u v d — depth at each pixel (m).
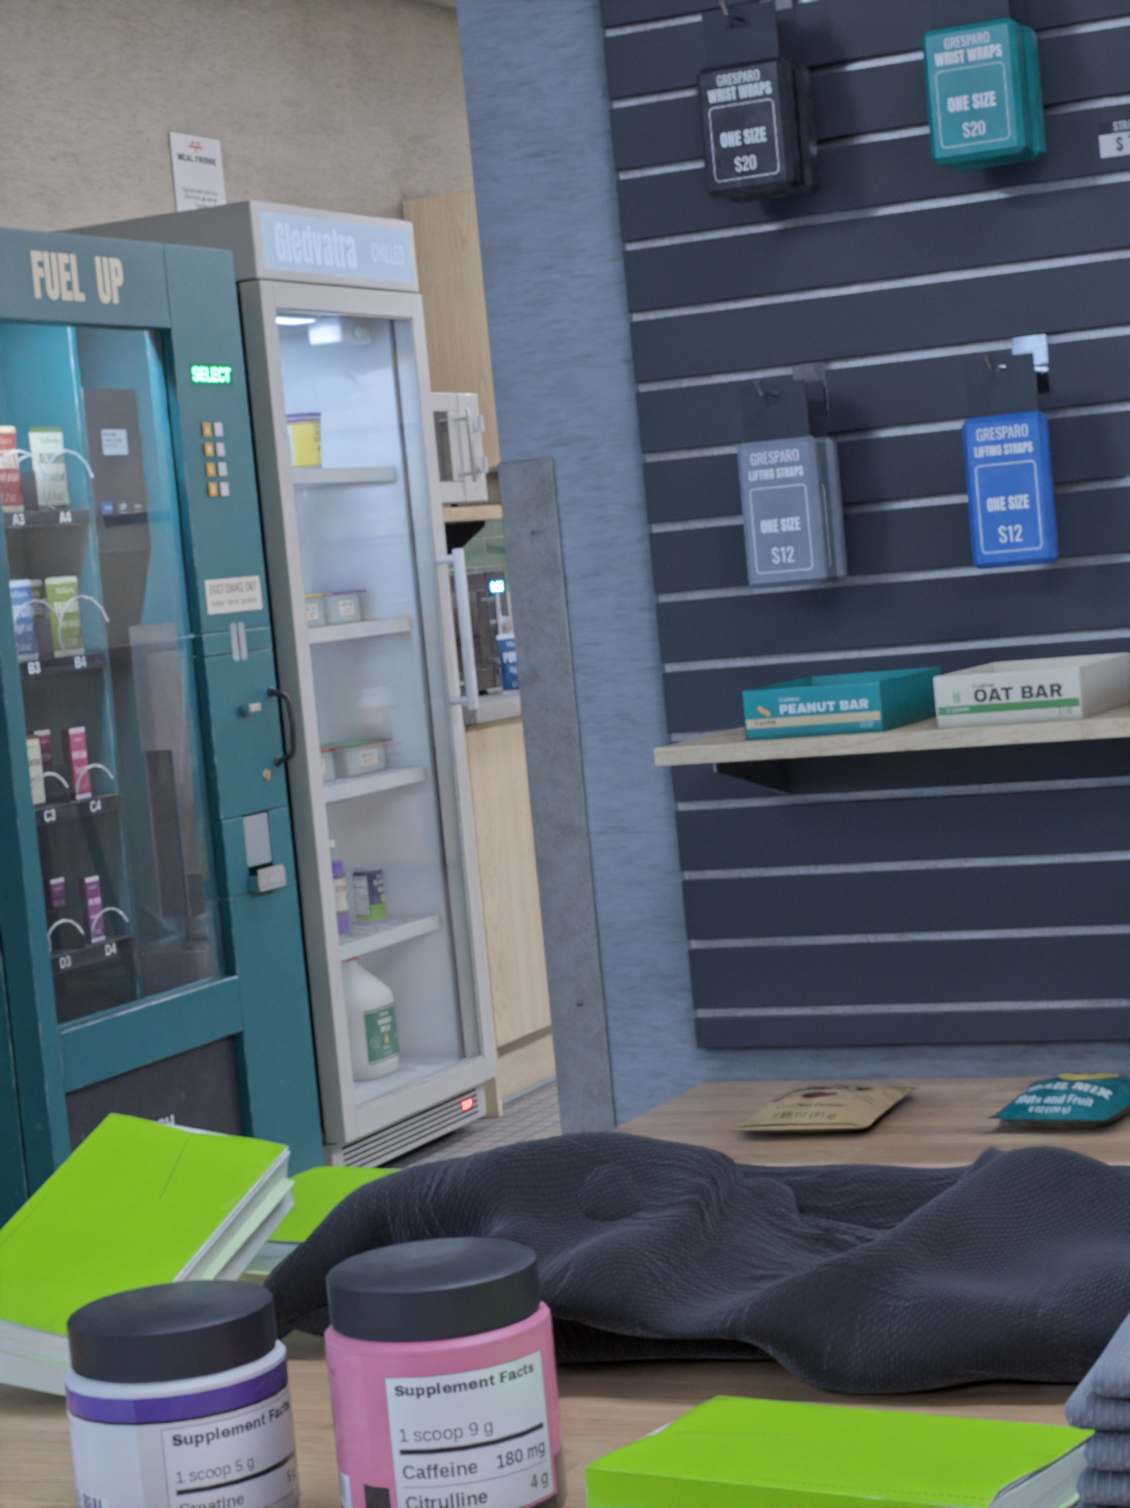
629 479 3.319
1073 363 3.083
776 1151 2.925
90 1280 1.563
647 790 3.346
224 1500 1.284
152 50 6.737
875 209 3.165
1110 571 3.088
